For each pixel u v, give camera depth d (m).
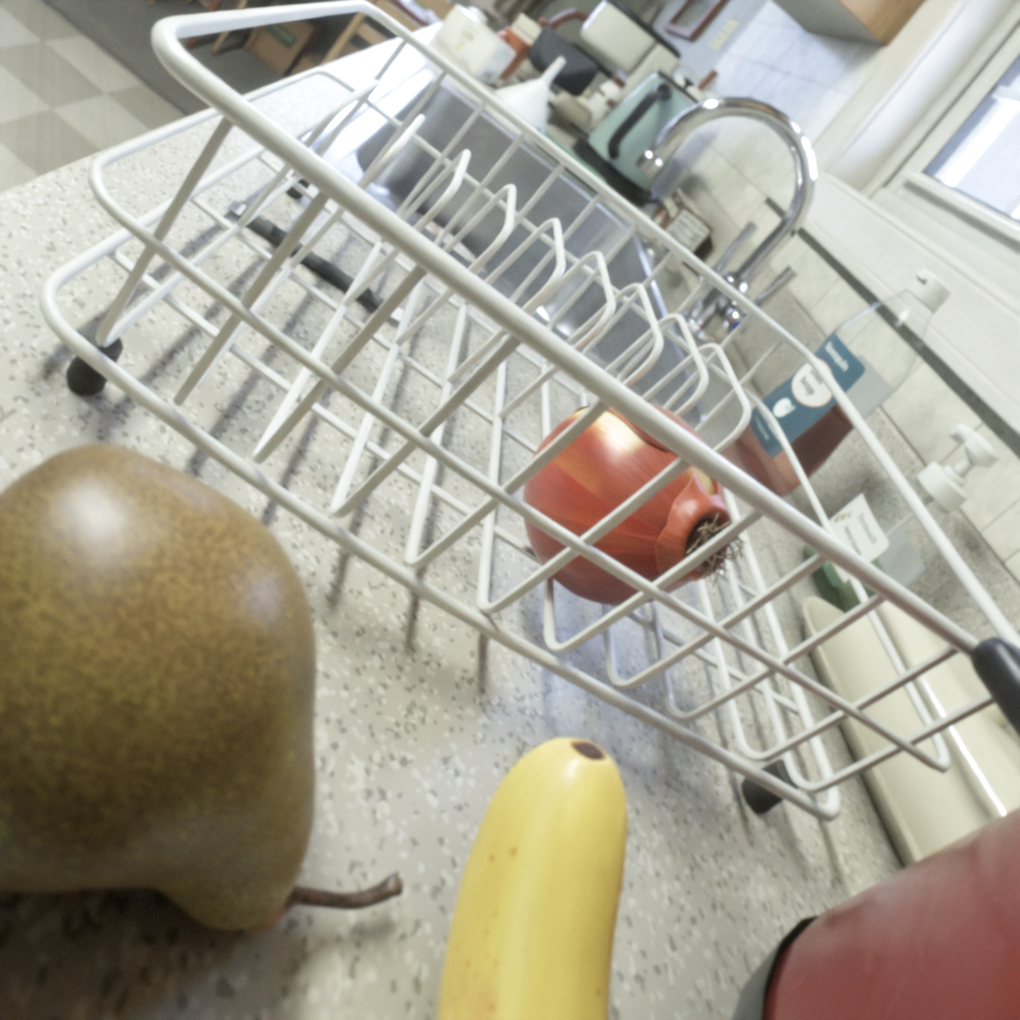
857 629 0.354
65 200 0.290
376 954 0.134
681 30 2.430
